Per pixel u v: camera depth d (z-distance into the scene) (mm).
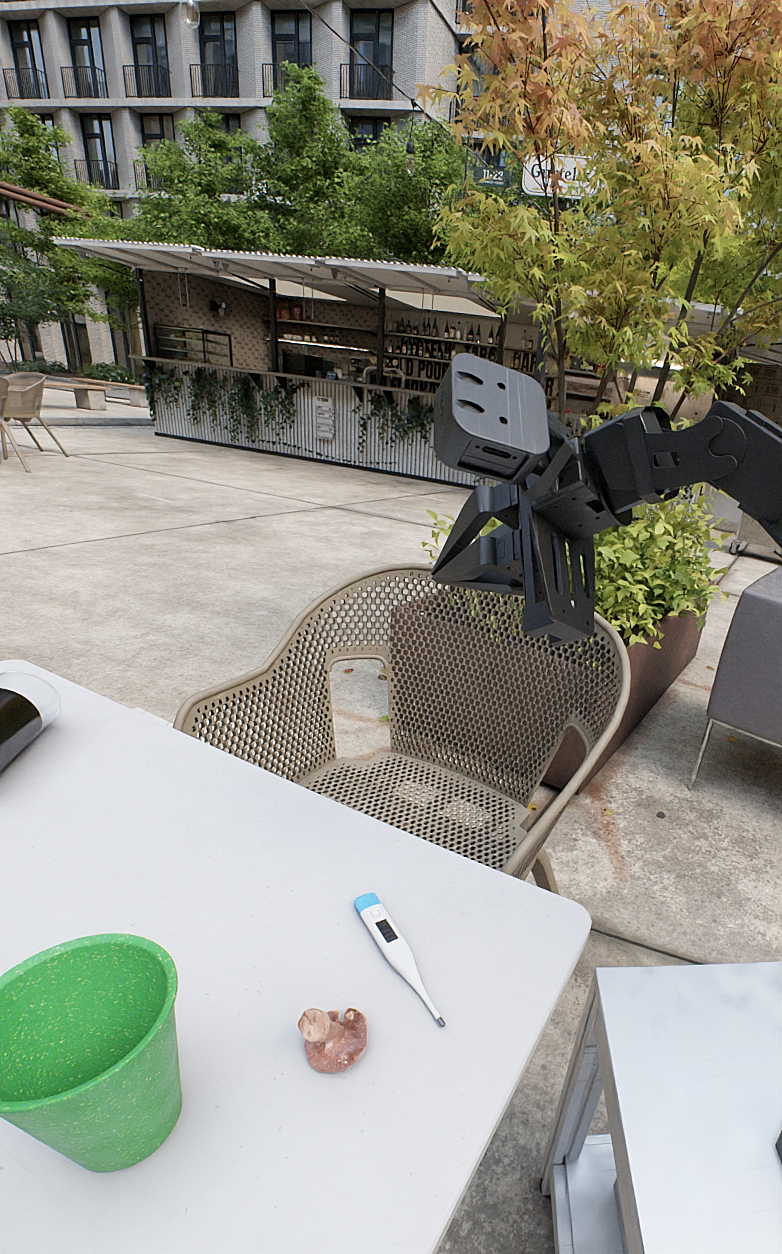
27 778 479
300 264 5785
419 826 967
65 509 3839
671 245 1333
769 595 1603
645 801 1857
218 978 354
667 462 303
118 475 5126
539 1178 867
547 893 474
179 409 7747
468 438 233
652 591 1982
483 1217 808
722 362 5956
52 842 423
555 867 1525
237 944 379
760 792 2008
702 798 1921
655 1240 399
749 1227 414
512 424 245
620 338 1363
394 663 1083
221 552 3463
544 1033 1097
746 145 1484
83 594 2582
